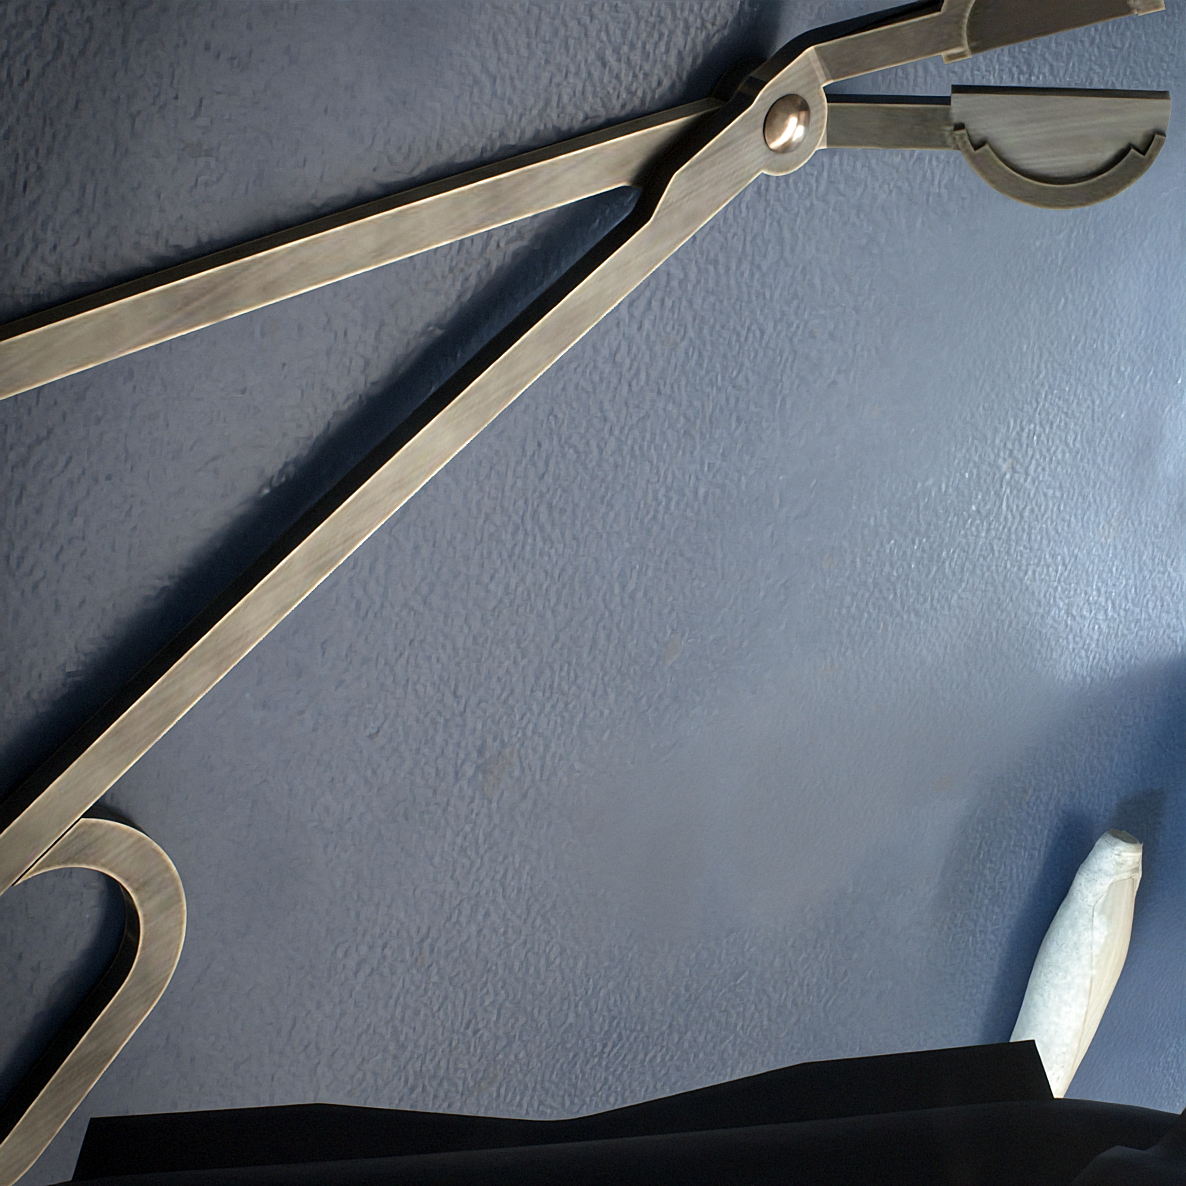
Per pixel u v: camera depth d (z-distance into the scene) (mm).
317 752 218
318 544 202
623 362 228
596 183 213
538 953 251
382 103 196
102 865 198
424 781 230
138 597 196
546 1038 258
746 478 248
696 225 220
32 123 172
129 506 192
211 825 212
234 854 215
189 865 211
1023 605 293
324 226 194
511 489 224
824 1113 69
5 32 167
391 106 197
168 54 179
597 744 246
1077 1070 349
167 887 205
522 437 222
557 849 248
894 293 254
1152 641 319
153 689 195
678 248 228
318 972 228
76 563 190
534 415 222
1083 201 235
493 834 240
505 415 220
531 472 225
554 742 241
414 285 206
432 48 197
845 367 252
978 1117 67
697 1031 277
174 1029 217
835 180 240
